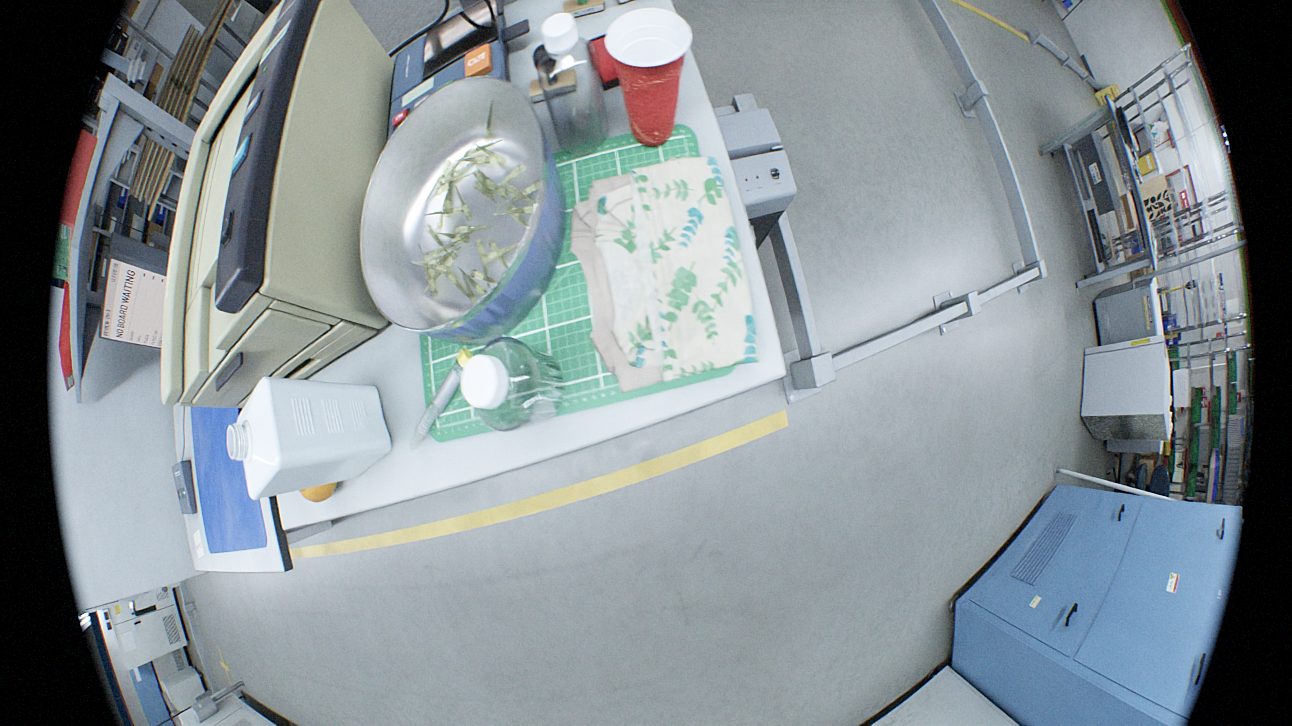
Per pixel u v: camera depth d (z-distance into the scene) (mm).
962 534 1221
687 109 378
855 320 1274
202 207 172
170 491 308
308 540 1214
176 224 139
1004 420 1249
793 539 1230
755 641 1207
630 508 1237
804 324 1100
